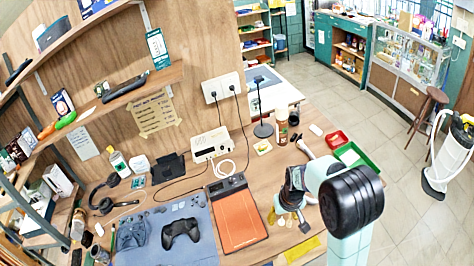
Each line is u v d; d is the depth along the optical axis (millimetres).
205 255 561
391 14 1652
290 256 985
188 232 618
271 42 3077
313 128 880
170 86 792
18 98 509
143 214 716
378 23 1671
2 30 1185
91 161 854
